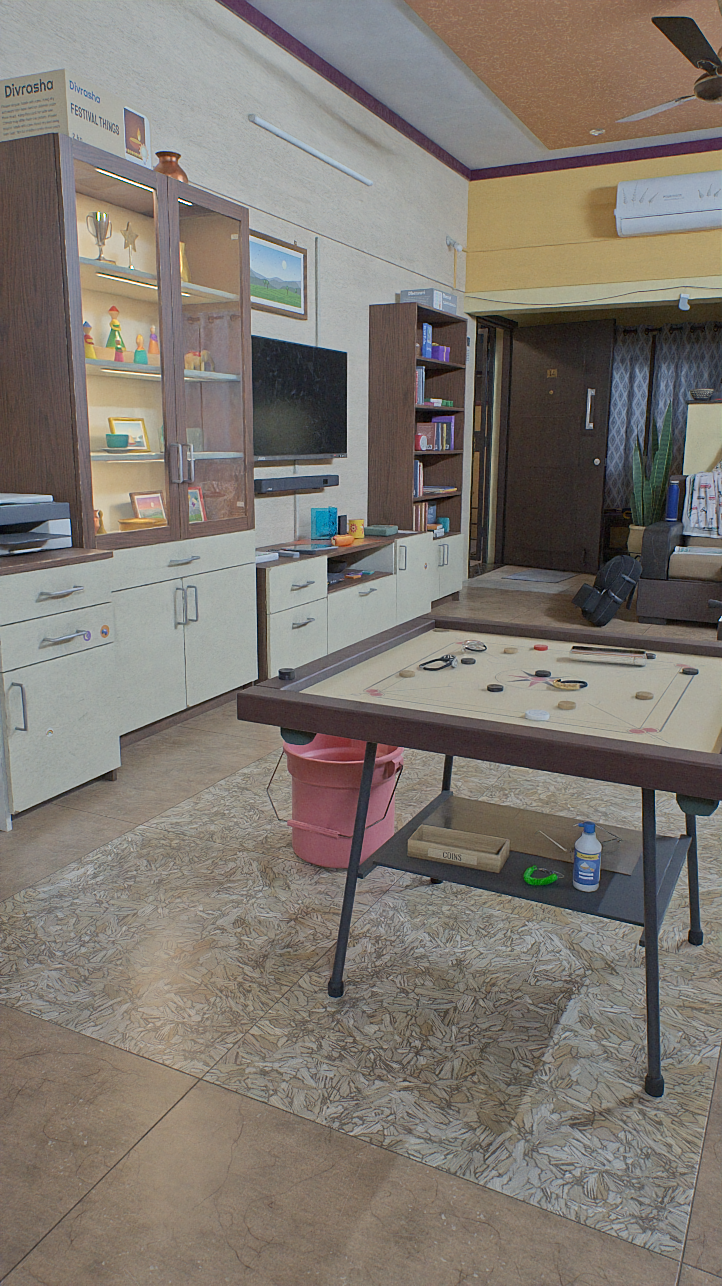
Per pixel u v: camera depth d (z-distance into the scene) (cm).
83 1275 123.4
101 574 280.6
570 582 722.1
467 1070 163.5
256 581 388.5
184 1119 151.4
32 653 259.0
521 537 800.8
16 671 254.5
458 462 616.1
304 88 450.0
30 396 291.5
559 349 747.6
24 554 272.1
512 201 637.6
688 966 196.3
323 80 464.7
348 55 453.8
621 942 205.4
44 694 264.7
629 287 615.8
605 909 165.8
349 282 512.7
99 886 229.1
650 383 811.8
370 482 557.1
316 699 158.8
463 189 641.4
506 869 180.8
